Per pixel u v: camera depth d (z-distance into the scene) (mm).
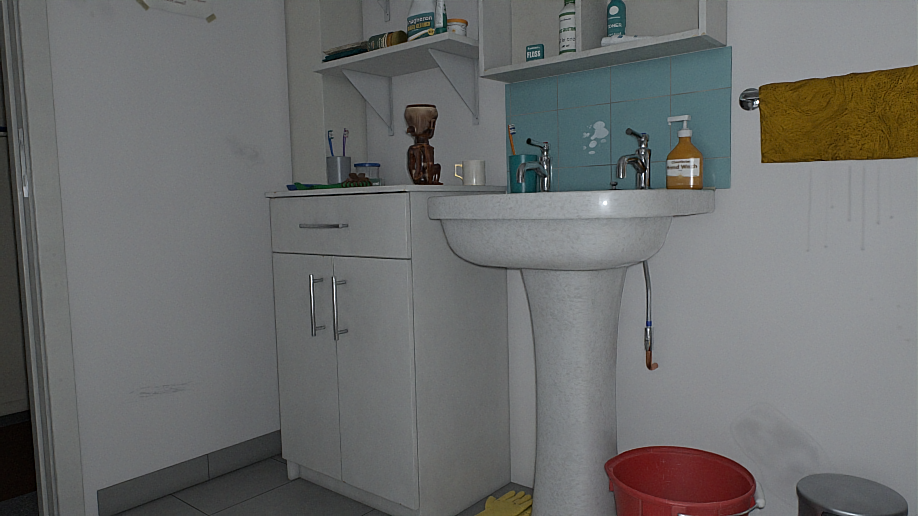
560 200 1172
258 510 1722
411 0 1961
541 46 1573
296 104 2075
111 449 1712
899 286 1223
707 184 1429
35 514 1730
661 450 1419
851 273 1272
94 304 1667
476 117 1829
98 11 1650
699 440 1496
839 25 1251
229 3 1930
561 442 1445
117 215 1703
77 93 1619
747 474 1285
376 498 1709
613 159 1569
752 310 1397
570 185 1651
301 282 1767
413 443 1536
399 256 1513
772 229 1358
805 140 1237
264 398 2072
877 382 1258
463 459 1685
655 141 1498
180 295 1844
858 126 1165
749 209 1385
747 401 1419
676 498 1406
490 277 1749
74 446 1628
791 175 1327
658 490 1411
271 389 2091
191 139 1853
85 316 1651
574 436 1429
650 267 1539
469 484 1709
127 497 1741
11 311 2562
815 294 1316
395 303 1534
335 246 1661
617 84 1547
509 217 1242
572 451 1432
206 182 1893
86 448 1664
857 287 1267
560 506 1447
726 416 1452
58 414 1597
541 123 1692
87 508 1671
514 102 1741
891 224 1223
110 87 1678
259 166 2028
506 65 1716
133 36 1719
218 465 1946
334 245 1663
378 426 1609
